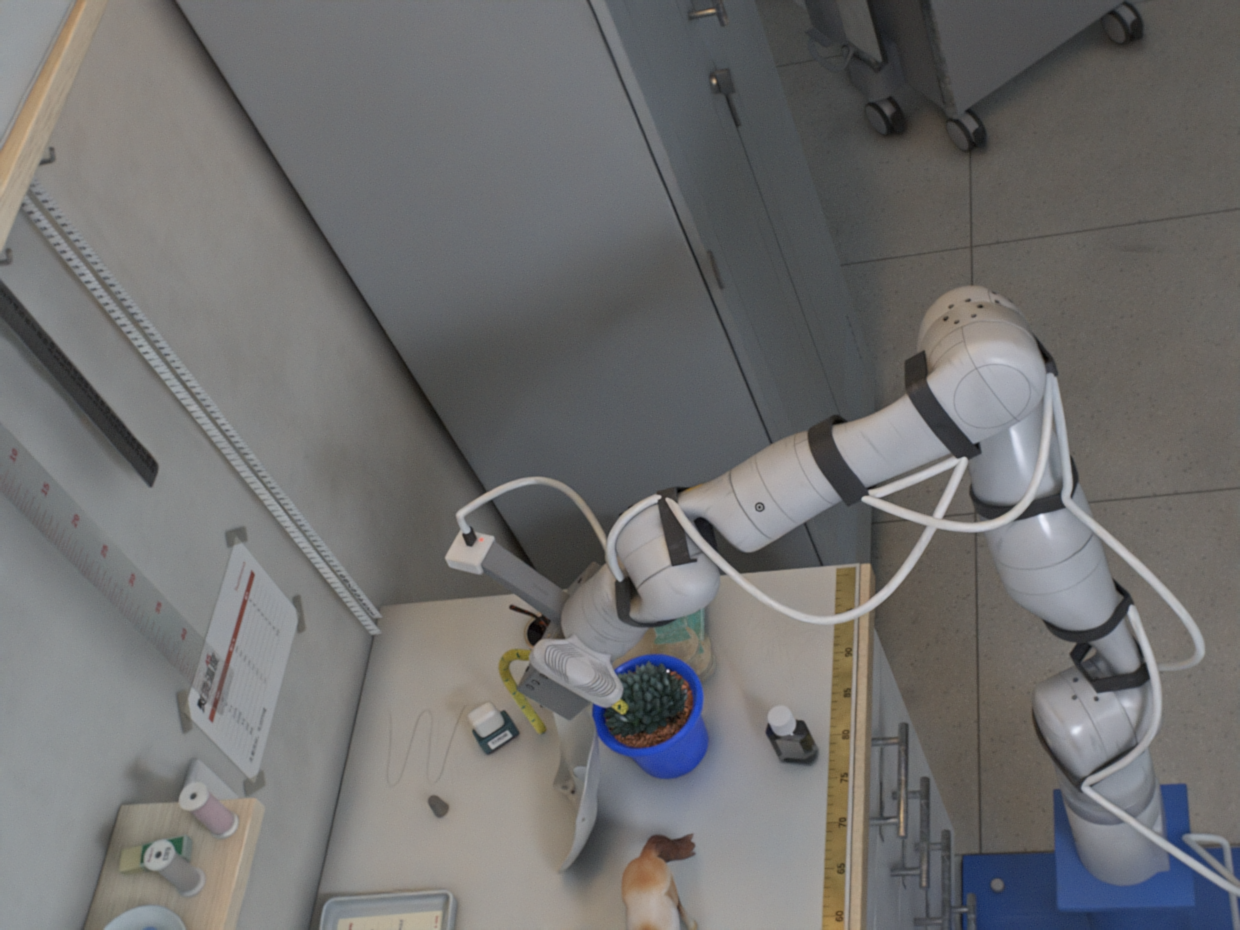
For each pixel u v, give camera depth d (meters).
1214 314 2.987
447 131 1.934
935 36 3.185
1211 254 3.066
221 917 1.508
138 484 1.699
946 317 1.407
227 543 1.841
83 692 1.583
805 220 2.611
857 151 3.495
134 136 1.756
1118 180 3.235
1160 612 2.683
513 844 1.897
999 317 1.391
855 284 3.283
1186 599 2.683
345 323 2.151
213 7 1.828
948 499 1.419
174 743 1.711
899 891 2.050
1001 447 1.485
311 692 1.976
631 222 2.018
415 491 2.291
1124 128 3.309
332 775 2.002
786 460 1.450
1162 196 3.180
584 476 2.422
